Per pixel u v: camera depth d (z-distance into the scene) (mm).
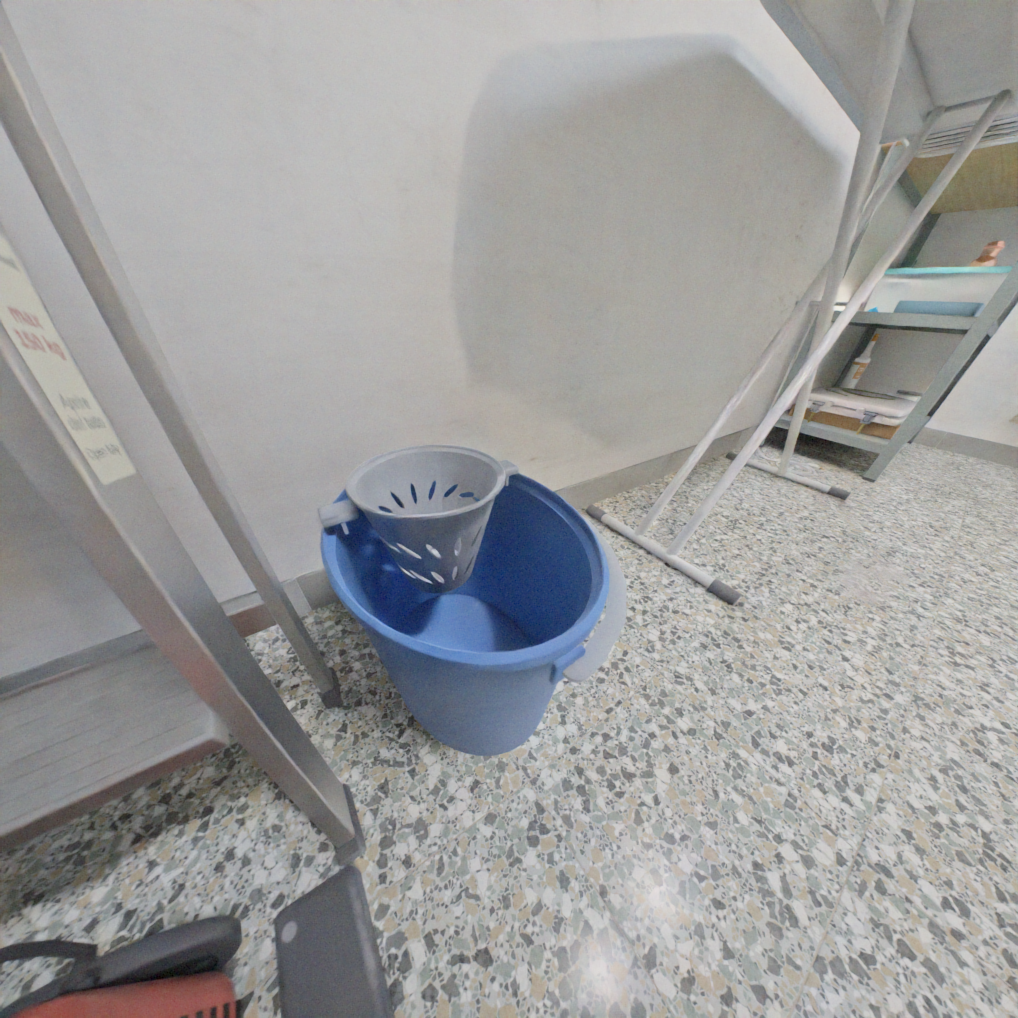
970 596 571
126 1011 130
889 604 556
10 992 205
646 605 560
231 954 214
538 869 283
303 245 309
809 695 419
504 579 503
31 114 117
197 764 345
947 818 301
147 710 173
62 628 354
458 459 409
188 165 242
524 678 228
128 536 132
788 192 658
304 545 481
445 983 226
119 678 183
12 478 274
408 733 384
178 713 174
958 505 886
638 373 697
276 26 227
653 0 347
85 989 132
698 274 639
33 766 146
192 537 389
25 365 102
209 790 325
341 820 266
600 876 279
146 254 255
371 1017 195
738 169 552
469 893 269
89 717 166
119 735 162
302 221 299
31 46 177
